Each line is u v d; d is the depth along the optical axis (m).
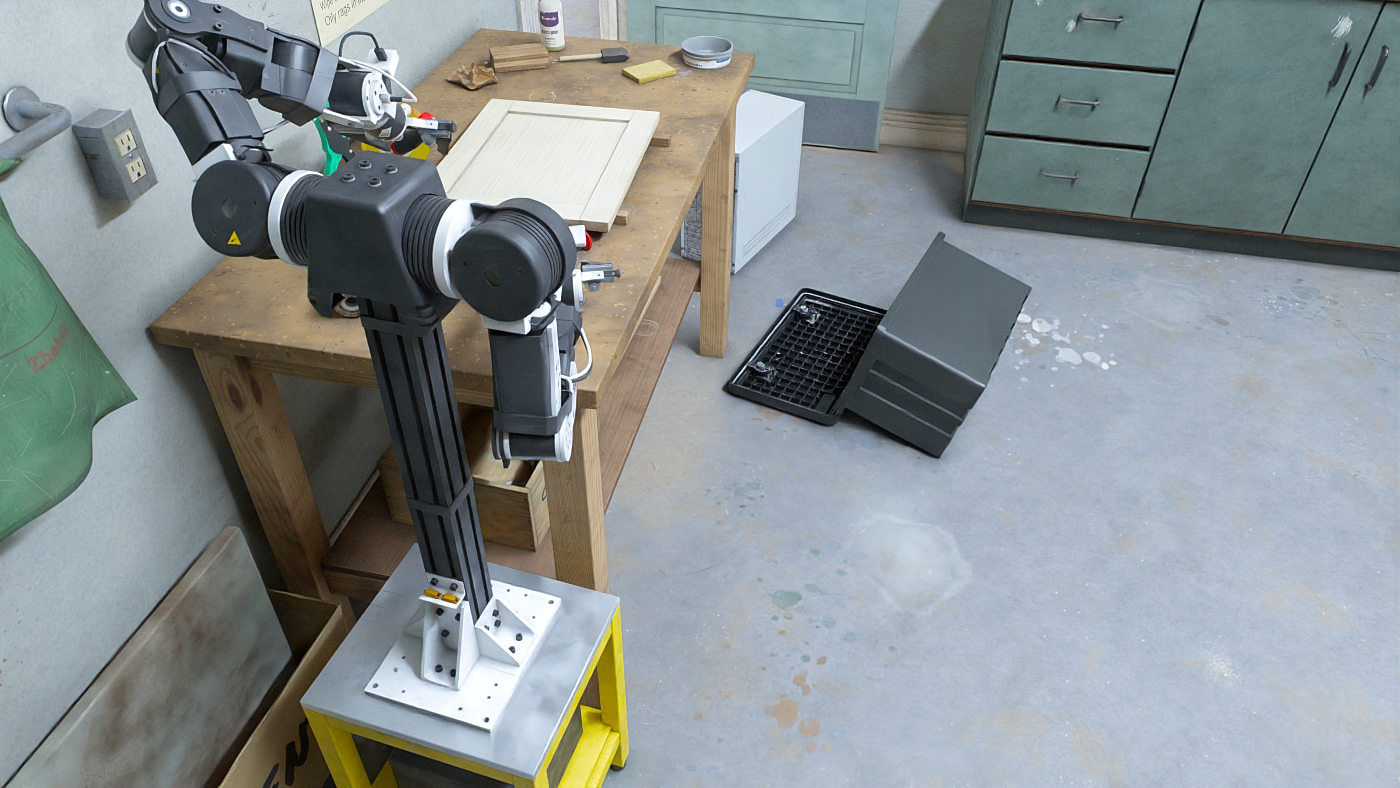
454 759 1.365
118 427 1.442
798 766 1.845
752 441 2.541
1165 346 2.885
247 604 1.671
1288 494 2.419
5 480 1.118
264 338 1.435
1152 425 2.611
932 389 2.388
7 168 1.109
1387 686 1.998
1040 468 2.478
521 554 1.860
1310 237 3.155
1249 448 2.547
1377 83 2.817
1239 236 3.253
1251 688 1.990
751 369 2.742
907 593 2.165
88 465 1.227
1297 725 1.926
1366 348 2.891
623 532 2.292
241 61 1.094
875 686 1.981
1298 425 2.619
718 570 2.208
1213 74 2.893
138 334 1.455
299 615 1.803
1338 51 2.786
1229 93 2.917
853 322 2.945
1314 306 3.057
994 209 3.374
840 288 3.099
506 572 1.587
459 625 1.407
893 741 1.888
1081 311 3.018
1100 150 3.102
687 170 1.862
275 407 1.625
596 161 1.815
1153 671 2.018
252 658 1.711
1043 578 2.203
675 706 1.940
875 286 3.110
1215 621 2.118
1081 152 3.119
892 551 2.259
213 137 1.038
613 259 1.614
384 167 1.012
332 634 1.741
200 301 1.505
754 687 1.976
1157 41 2.869
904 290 2.458
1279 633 2.096
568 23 4.912
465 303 1.511
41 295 1.143
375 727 1.376
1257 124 2.955
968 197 3.313
